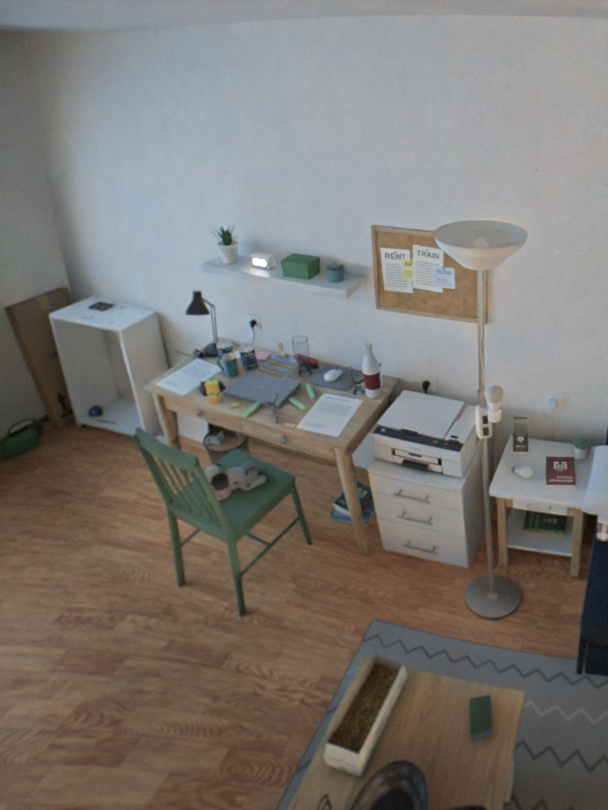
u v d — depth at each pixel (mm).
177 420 2926
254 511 1932
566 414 2600
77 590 1913
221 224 2621
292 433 2096
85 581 1945
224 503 1938
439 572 2244
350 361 2689
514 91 2301
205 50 2427
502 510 2242
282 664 1705
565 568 2346
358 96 2383
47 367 2690
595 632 1657
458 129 2362
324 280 2457
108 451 2618
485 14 2200
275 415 2138
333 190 2493
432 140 2386
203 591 1935
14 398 2638
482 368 1847
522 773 1457
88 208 2745
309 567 2140
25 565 2009
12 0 1258
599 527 2053
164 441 2731
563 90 2278
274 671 1681
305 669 1697
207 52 2428
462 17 2259
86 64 2538
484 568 2304
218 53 2422
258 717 1558
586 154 2323
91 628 1792
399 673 1333
